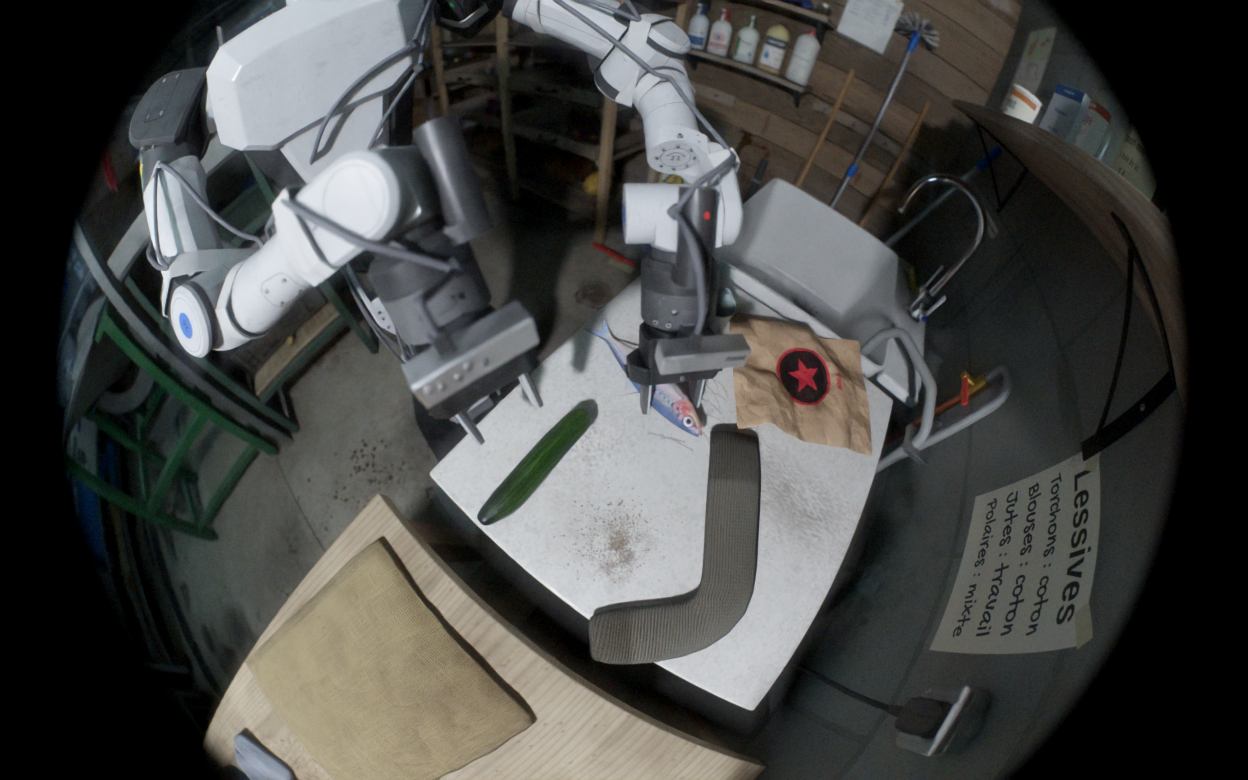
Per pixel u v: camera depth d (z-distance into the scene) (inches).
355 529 12.80
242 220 30.78
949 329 21.45
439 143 7.04
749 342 21.90
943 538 11.43
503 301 64.18
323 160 9.92
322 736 5.33
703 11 36.24
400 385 53.03
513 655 11.21
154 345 13.80
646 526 16.01
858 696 7.27
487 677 10.23
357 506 41.70
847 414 19.47
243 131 5.28
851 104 38.06
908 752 3.53
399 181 6.41
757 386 19.83
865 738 5.93
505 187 85.07
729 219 12.27
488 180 86.79
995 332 14.62
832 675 11.25
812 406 20.01
